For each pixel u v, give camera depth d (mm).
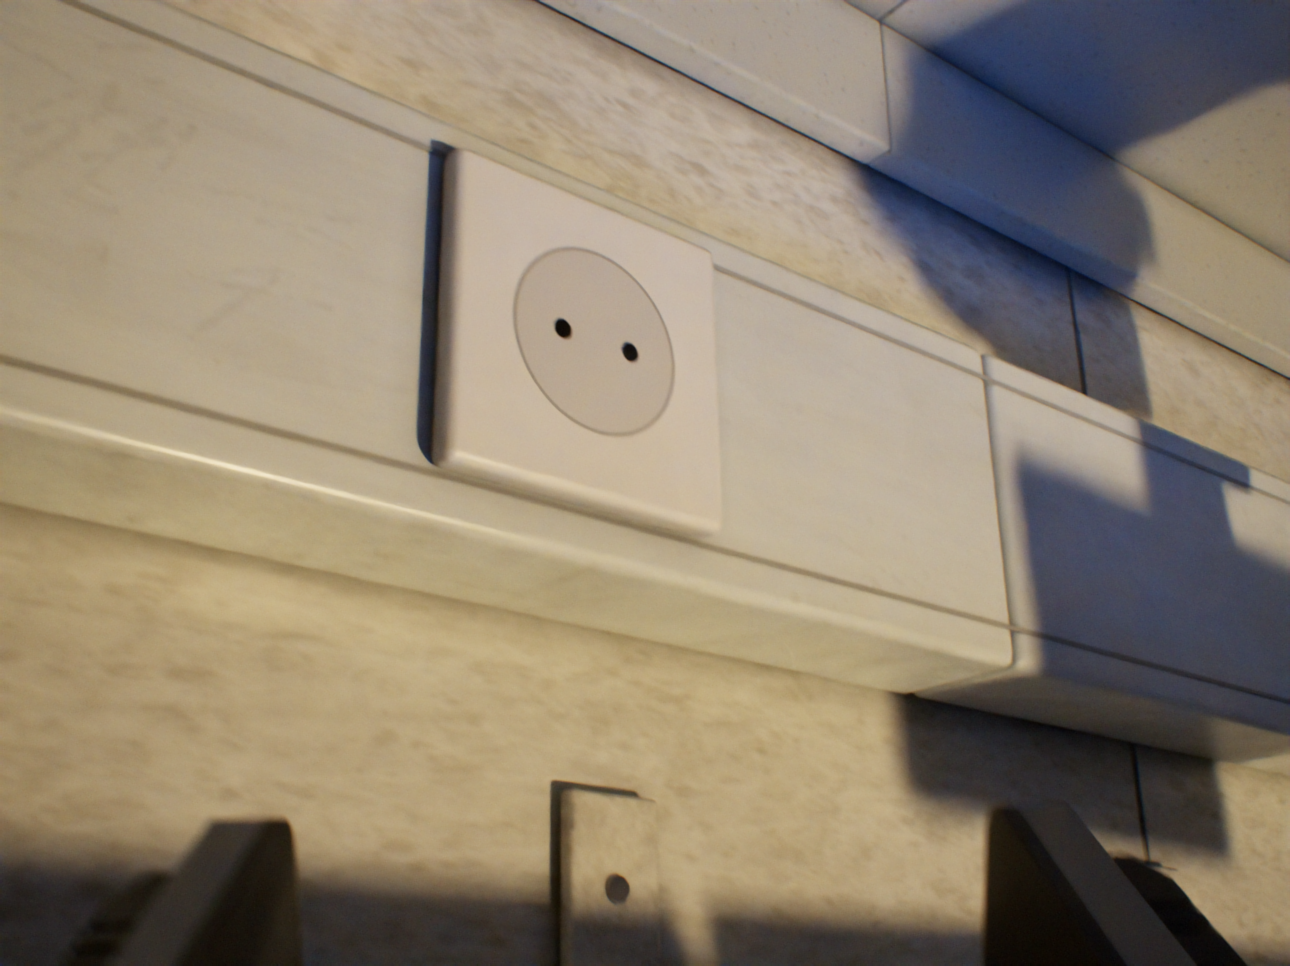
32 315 294
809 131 547
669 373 388
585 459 361
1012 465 490
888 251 568
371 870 358
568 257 377
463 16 462
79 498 321
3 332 289
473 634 396
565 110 479
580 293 376
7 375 287
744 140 532
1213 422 690
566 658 413
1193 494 559
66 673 326
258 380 321
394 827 365
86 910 314
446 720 383
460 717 386
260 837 133
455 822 376
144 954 111
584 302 376
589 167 478
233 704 348
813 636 426
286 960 138
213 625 351
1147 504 536
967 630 449
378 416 338
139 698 335
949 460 469
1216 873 582
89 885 316
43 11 315
